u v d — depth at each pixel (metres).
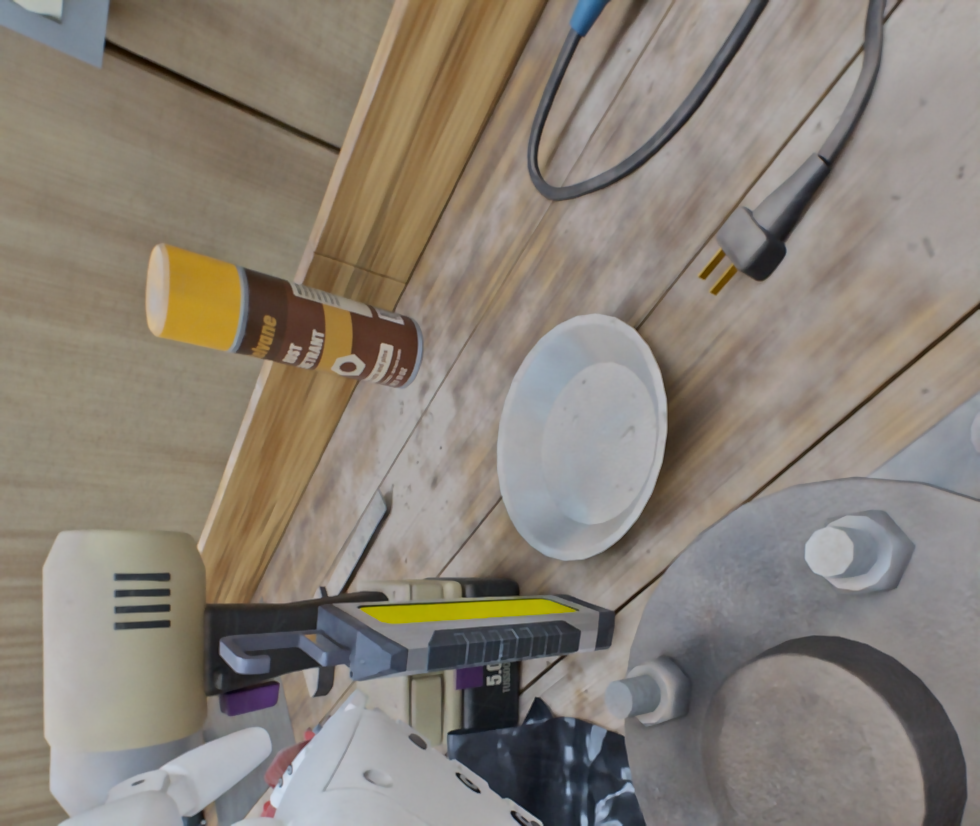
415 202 0.540
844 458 0.305
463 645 0.318
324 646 0.299
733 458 0.348
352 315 0.538
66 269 0.504
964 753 0.181
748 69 0.340
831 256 0.308
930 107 0.276
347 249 0.552
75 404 0.604
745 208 0.317
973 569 0.179
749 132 0.340
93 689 0.307
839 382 0.306
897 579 0.189
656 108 0.385
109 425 0.638
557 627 0.365
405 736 0.157
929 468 0.268
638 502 0.352
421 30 0.440
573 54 0.396
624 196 0.404
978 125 0.263
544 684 0.465
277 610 0.379
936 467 0.266
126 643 0.311
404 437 0.612
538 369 0.421
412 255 0.580
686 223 0.370
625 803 0.394
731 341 0.348
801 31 0.318
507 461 0.442
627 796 0.393
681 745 0.253
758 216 0.312
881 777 0.173
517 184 0.483
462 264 0.537
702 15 0.360
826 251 0.310
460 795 0.146
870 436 0.296
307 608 0.391
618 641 0.412
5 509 0.674
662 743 0.260
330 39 0.447
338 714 0.162
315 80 0.464
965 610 0.180
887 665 0.190
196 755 0.160
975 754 0.179
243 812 0.984
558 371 0.419
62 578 0.306
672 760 0.256
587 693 0.433
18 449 0.621
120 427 0.645
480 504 0.521
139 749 0.318
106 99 0.427
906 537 0.188
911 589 0.191
